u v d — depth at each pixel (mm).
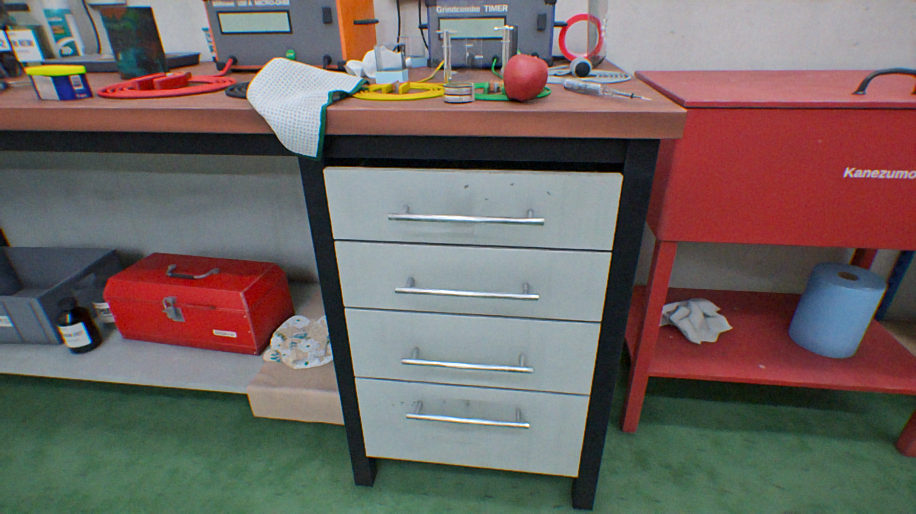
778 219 951
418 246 803
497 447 1003
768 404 1362
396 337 901
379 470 1190
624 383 1448
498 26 1035
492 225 767
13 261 1637
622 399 1389
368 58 1016
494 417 964
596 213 735
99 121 759
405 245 806
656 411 1346
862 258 1373
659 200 999
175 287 1305
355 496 1128
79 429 1326
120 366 1314
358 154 765
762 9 1202
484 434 990
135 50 1020
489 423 914
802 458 1199
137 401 1418
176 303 1312
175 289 1306
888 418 1308
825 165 892
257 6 1044
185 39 1423
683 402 1375
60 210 1698
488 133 688
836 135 866
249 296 1289
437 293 790
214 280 1329
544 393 918
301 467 1202
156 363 1323
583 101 712
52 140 826
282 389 1220
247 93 726
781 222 953
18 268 1650
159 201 1626
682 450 1227
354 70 989
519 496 1120
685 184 943
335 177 764
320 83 760
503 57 947
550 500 1109
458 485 1149
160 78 863
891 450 1215
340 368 981
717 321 1302
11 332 1390
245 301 1272
